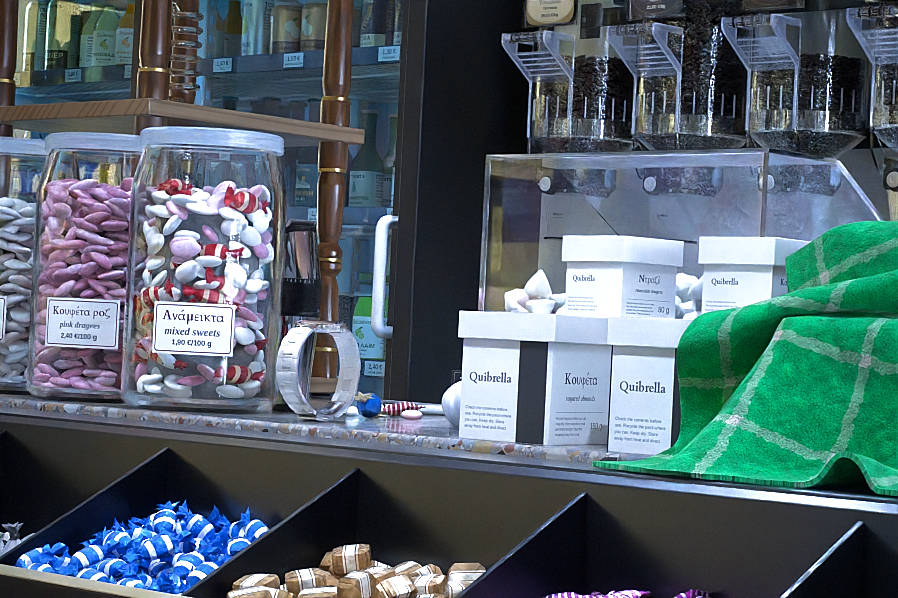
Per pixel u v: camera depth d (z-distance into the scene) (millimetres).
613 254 1738
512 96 3744
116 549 1649
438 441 1692
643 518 1448
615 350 1602
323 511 1598
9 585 1604
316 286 2066
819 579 1302
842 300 1486
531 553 1440
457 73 3643
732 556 1399
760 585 1384
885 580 1325
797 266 1627
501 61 3722
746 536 1393
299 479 1666
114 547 1643
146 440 1787
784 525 1374
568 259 1774
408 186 3592
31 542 1672
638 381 1589
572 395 1676
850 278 1584
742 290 1664
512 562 1426
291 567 1576
